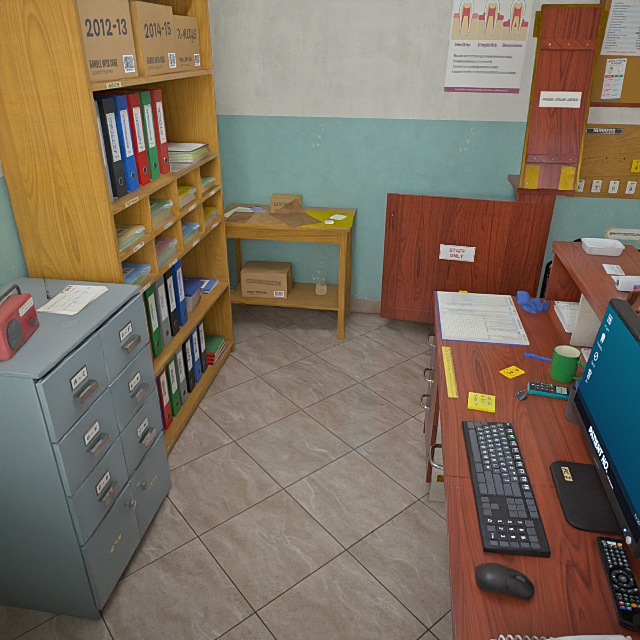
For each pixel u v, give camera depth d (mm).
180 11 2581
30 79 1689
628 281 1742
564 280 2250
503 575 1066
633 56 2963
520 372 1790
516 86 3124
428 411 2435
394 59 3161
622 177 3235
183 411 2714
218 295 3022
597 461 1263
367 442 2635
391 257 3364
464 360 1861
